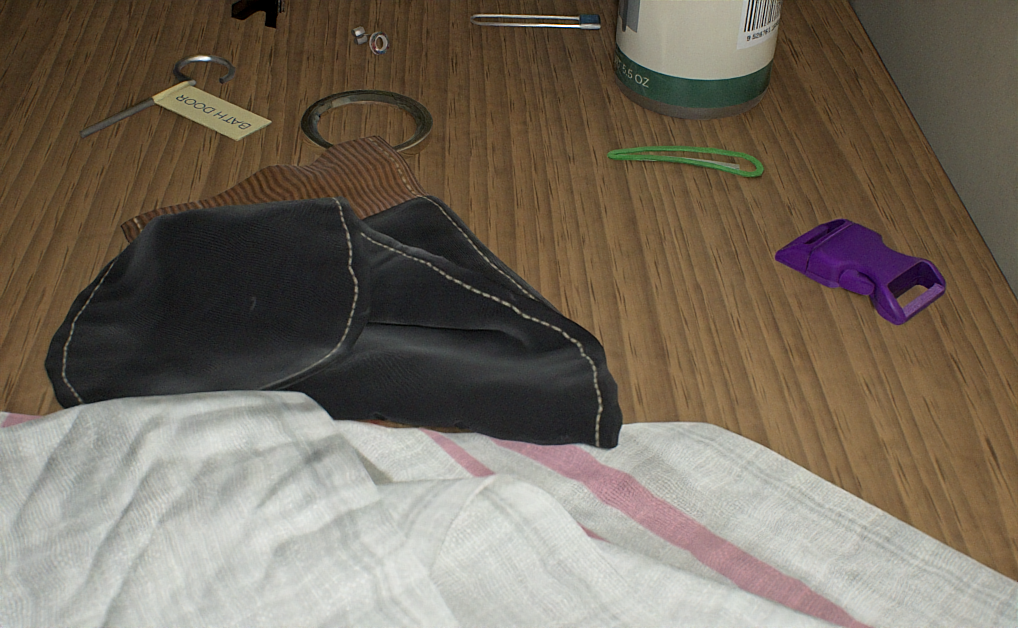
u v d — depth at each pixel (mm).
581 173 451
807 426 359
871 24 591
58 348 371
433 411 342
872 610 310
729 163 457
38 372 367
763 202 441
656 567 297
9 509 304
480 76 500
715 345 384
